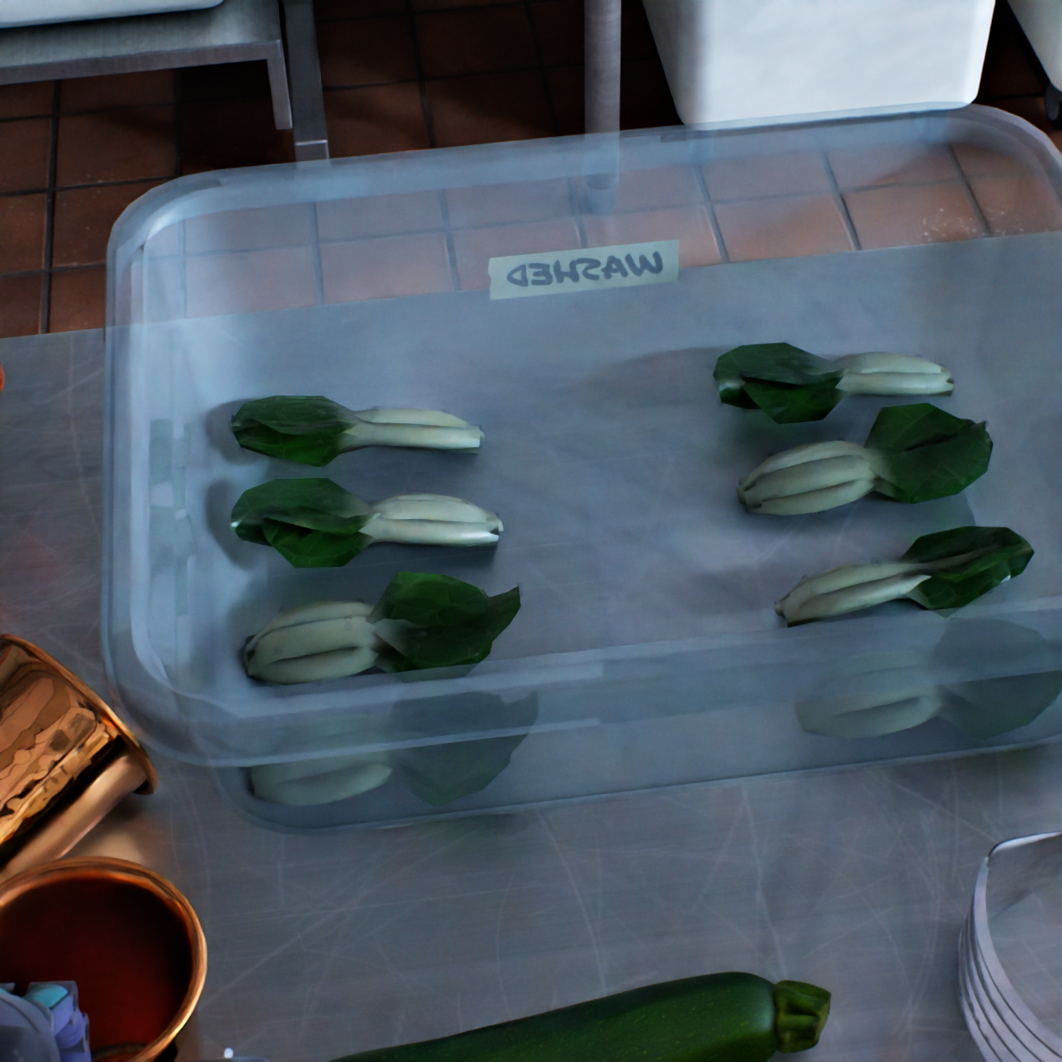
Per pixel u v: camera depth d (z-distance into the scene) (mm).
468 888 752
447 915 744
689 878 752
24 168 2557
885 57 2363
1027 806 771
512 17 2763
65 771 721
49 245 2450
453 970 728
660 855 760
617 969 727
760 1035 674
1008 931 734
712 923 739
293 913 746
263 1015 717
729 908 743
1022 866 718
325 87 2661
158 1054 598
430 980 726
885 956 728
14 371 951
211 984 726
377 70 2684
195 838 769
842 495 862
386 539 845
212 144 2581
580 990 721
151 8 2332
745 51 2332
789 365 905
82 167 2555
